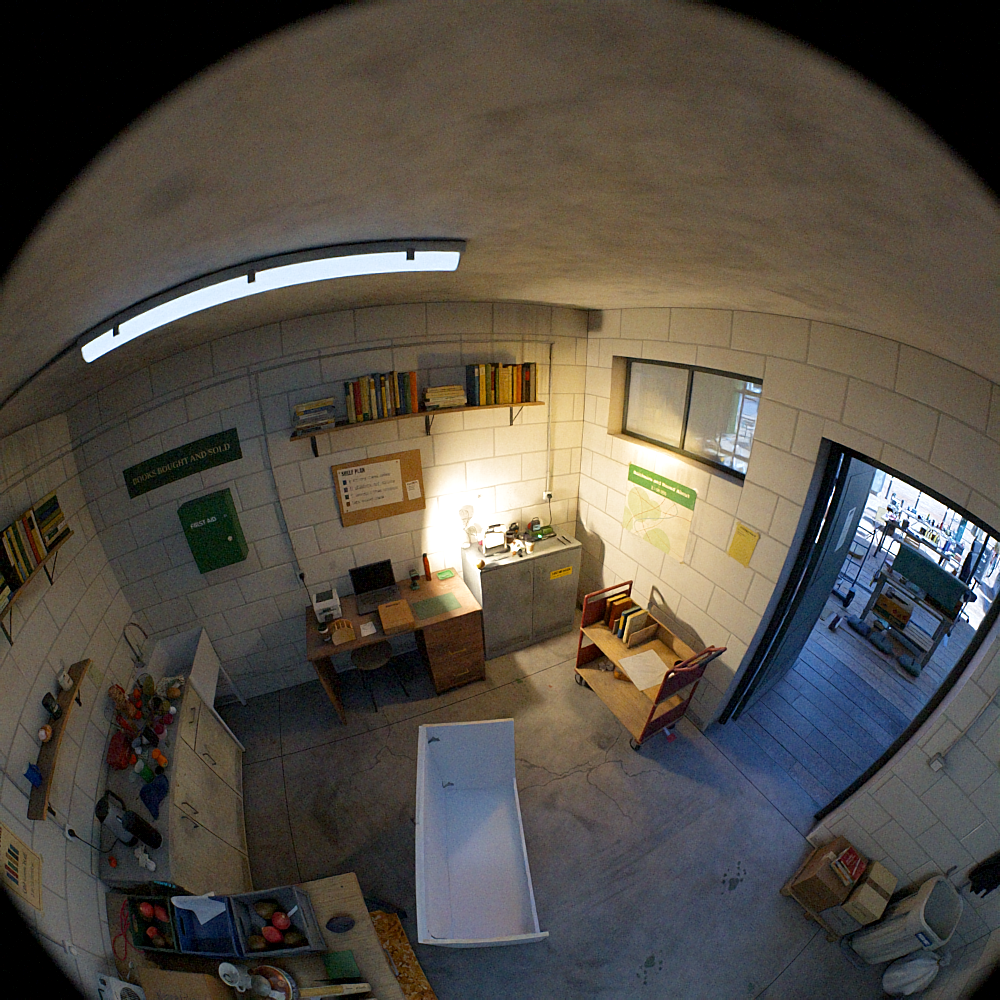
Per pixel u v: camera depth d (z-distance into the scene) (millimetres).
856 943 804
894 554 4681
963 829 608
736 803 1970
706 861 1669
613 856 1772
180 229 233
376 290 1322
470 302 1971
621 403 2563
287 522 2133
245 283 577
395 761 2289
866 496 1934
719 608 2134
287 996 460
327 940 749
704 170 295
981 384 481
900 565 2777
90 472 1153
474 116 211
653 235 667
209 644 2092
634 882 1621
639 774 2239
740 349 1479
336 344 1747
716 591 2128
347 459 2158
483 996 1058
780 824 1772
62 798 484
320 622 2328
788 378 1315
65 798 506
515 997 1061
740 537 1870
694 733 2485
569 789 2169
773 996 793
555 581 3007
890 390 890
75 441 982
